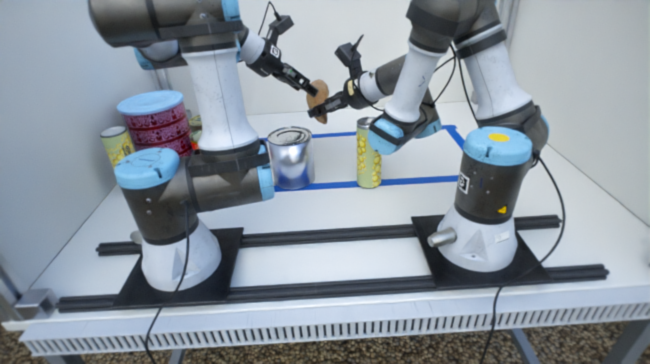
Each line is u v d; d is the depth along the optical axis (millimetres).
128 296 569
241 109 509
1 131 595
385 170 902
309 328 555
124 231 753
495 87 568
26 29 659
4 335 1489
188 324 554
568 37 862
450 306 555
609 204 738
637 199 697
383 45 1159
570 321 563
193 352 1381
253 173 525
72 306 570
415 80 558
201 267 579
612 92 741
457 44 575
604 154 774
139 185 486
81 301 573
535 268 571
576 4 827
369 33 1138
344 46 751
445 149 978
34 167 660
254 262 655
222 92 481
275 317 556
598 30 767
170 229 535
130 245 683
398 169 903
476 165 507
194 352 1381
